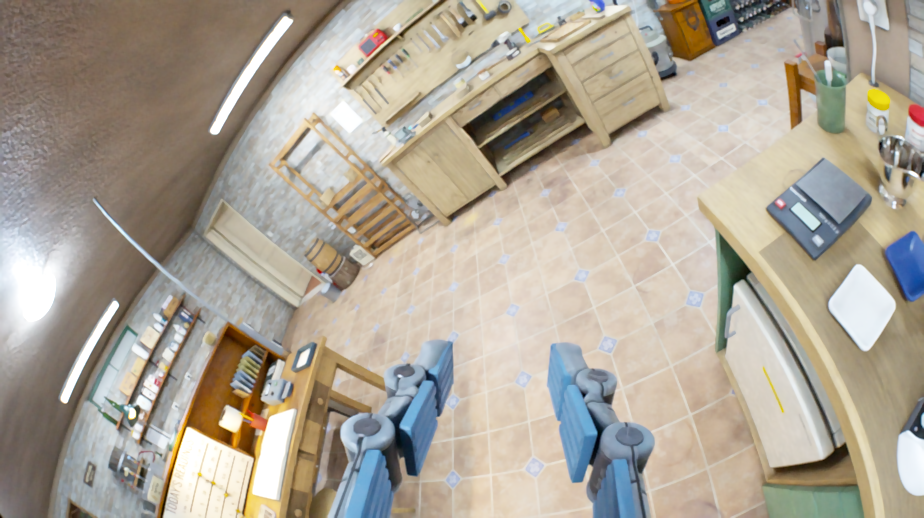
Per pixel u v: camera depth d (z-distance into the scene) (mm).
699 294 1064
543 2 2112
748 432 600
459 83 2420
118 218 1209
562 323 1474
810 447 208
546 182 2364
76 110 400
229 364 1313
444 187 2706
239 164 3003
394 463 69
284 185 3230
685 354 962
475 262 2294
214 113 1817
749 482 481
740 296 478
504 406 1361
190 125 1555
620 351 1173
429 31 2270
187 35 809
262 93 2516
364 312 2937
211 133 1953
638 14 2083
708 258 1120
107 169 828
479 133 2758
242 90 1997
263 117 2680
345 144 2925
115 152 832
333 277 3561
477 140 2659
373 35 2183
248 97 2258
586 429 68
